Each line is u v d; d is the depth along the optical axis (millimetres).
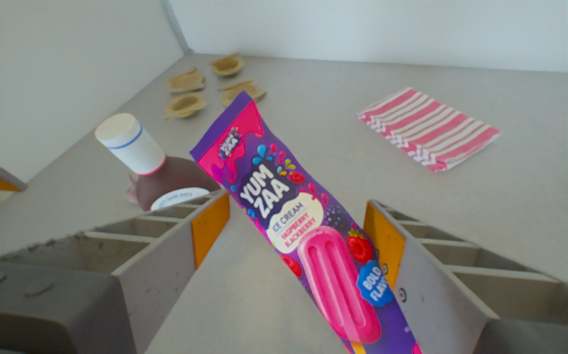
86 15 577
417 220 91
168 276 71
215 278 345
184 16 783
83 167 551
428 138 447
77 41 572
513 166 395
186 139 564
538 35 496
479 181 386
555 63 521
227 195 122
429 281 61
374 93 577
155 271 64
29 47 497
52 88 549
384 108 517
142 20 710
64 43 550
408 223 87
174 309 326
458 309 50
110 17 627
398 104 518
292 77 680
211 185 320
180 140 565
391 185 404
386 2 549
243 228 391
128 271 53
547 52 512
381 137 479
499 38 523
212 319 312
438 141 437
